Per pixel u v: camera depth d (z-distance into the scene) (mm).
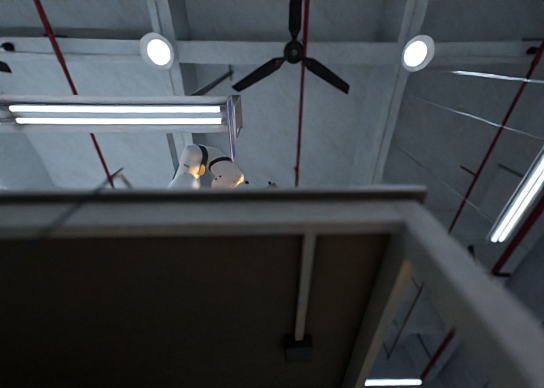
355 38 3694
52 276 499
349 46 3097
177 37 3091
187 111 1353
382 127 3655
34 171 4446
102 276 504
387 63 3210
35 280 504
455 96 4178
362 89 4076
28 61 3743
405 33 3041
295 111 4235
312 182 4979
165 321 593
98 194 403
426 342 7301
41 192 402
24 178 4271
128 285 521
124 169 4710
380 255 495
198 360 695
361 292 556
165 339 634
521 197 2107
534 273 4891
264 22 3558
